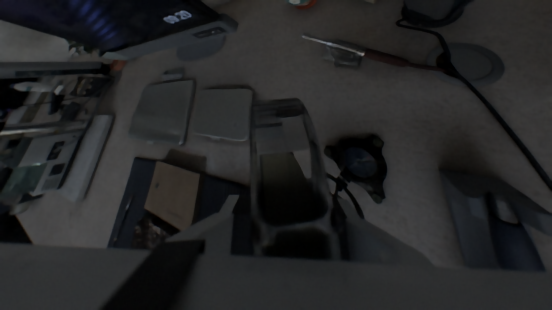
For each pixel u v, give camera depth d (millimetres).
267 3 508
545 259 165
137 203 436
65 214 573
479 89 231
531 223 144
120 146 577
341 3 387
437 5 201
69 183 595
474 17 264
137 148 530
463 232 186
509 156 199
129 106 653
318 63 356
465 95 235
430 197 215
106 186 528
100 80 799
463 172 210
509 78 222
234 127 377
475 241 180
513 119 208
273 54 422
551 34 220
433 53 269
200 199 355
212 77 495
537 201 179
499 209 154
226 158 371
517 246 142
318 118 314
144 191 441
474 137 217
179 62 608
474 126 220
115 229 435
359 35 339
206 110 437
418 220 212
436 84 254
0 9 358
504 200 155
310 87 344
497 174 198
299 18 428
